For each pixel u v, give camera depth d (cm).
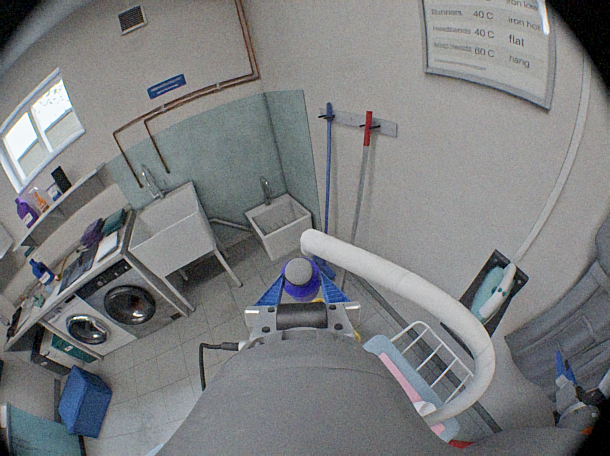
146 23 62.3
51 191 80.4
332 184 131.7
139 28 63.3
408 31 35.8
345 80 72.9
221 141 152.1
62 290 85.7
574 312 17.8
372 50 51.9
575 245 19.9
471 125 39.8
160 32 74.1
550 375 23.2
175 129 127.1
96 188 114.6
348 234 144.8
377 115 70.9
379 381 5.7
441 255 75.5
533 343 32.0
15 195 62.2
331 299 20.1
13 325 66.5
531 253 35.9
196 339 149.3
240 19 91.4
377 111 69.6
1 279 66.7
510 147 31.7
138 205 143.7
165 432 93.8
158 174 140.0
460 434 65.0
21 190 64.9
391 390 5.4
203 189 168.9
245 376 6.0
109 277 107.0
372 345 49.6
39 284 97.3
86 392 86.4
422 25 29.6
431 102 47.5
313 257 175.5
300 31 71.3
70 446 48.2
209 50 101.3
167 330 157.9
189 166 150.6
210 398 5.4
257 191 198.2
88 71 61.6
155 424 97.5
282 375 5.7
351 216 130.1
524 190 32.8
